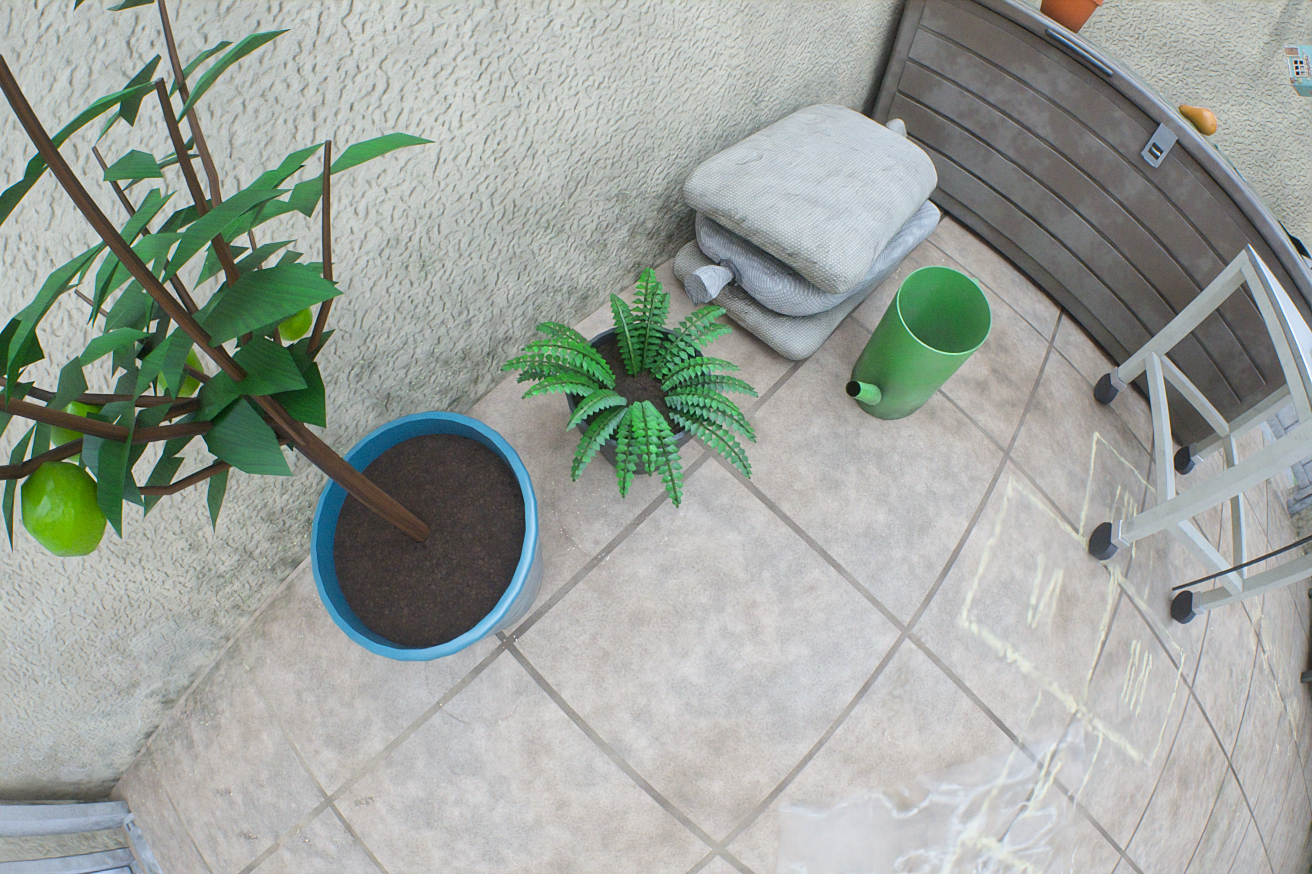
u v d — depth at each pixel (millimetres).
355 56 247
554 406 731
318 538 417
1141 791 421
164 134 168
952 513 661
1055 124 568
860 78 810
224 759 480
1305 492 528
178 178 201
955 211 928
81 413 116
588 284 735
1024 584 611
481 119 387
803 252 549
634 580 627
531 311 679
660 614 609
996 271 896
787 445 706
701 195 592
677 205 746
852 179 590
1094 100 458
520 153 456
